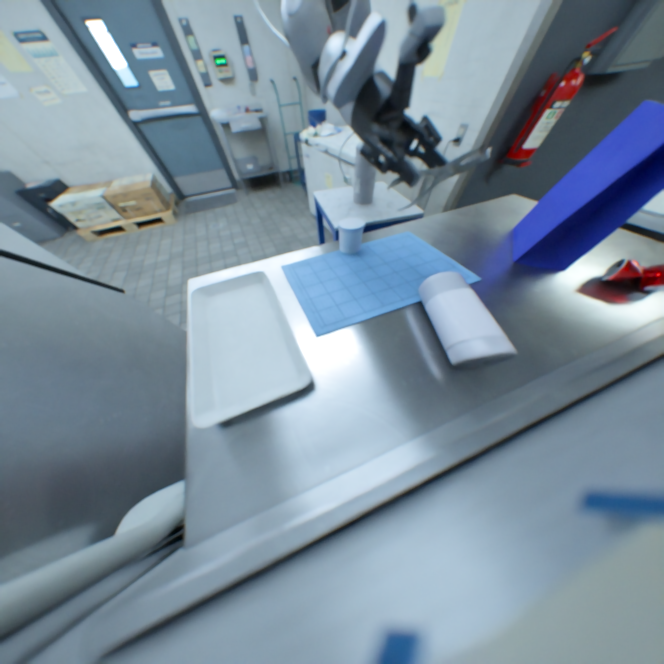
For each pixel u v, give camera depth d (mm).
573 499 97
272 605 115
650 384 183
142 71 2254
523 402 212
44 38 1894
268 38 2339
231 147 2995
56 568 212
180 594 142
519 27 890
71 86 2139
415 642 64
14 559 280
